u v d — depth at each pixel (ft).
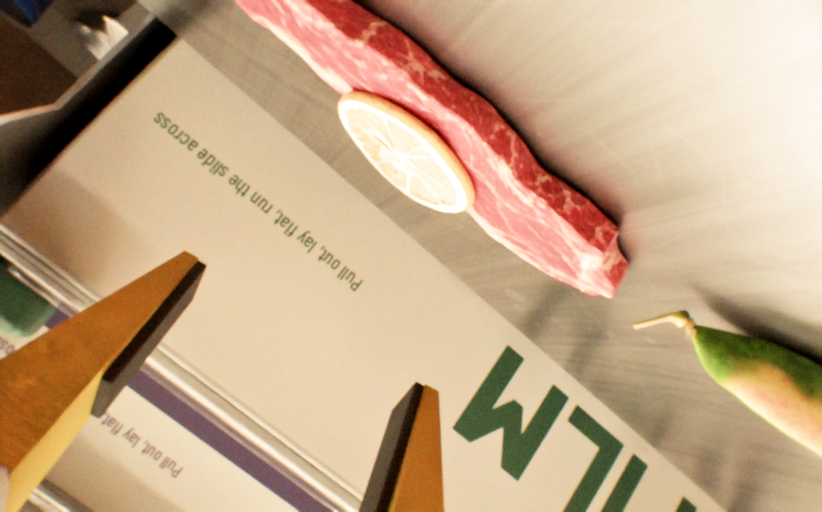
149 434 1.072
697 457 0.951
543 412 1.012
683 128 0.448
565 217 0.575
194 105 0.887
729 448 0.851
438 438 0.404
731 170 0.452
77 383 0.317
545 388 1.017
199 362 0.856
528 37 0.469
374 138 0.659
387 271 0.952
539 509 0.993
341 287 0.928
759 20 0.350
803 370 0.562
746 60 0.374
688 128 0.445
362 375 0.925
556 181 0.582
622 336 0.776
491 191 0.614
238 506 1.106
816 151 0.395
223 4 0.712
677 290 0.620
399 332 0.949
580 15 0.423
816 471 0.748
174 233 0.862
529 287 0.827
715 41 0.377
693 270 0.577
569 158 0.556
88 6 8.060
